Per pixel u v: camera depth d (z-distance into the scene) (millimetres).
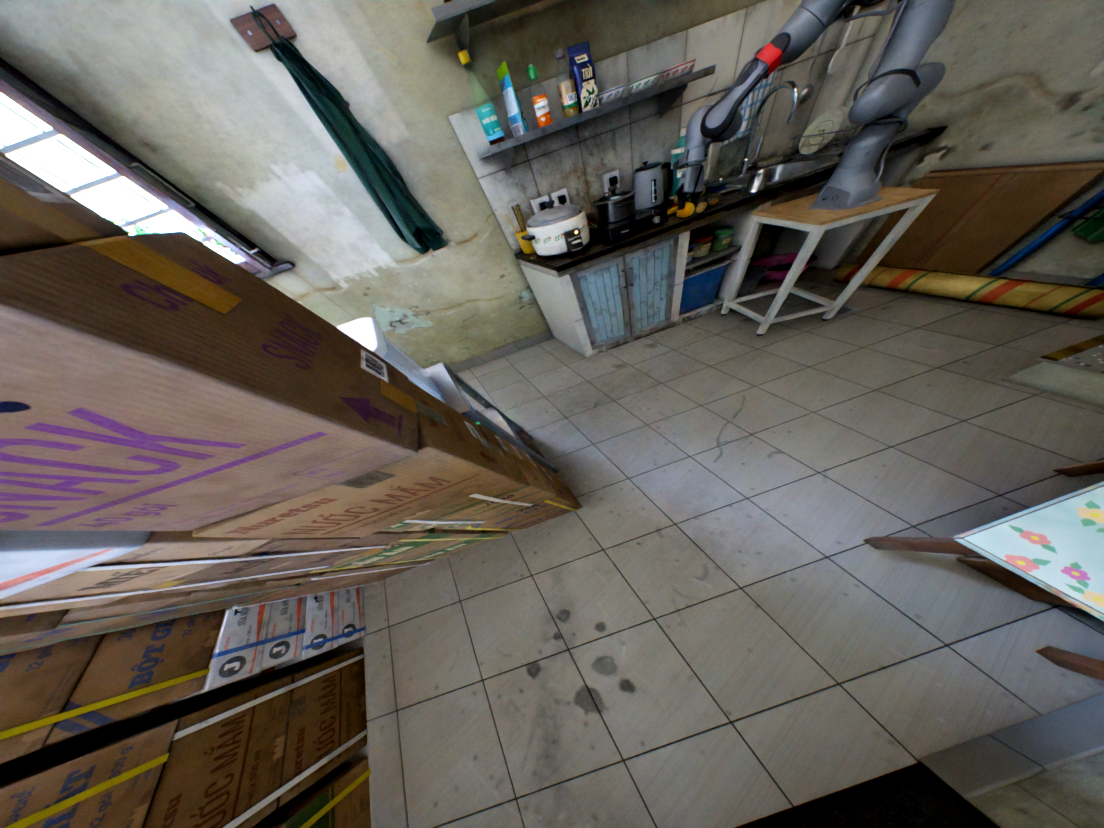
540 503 859
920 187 1350
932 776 563
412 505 459
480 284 1631
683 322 1892
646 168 1267
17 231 134
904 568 807
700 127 974
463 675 891
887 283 1572
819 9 743
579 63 955
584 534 1099
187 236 229
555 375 1857
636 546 1023
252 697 723
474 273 1564
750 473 1101
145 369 145
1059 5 920
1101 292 1124
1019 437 958
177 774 571
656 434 1336
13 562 261
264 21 770
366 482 346
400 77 926
